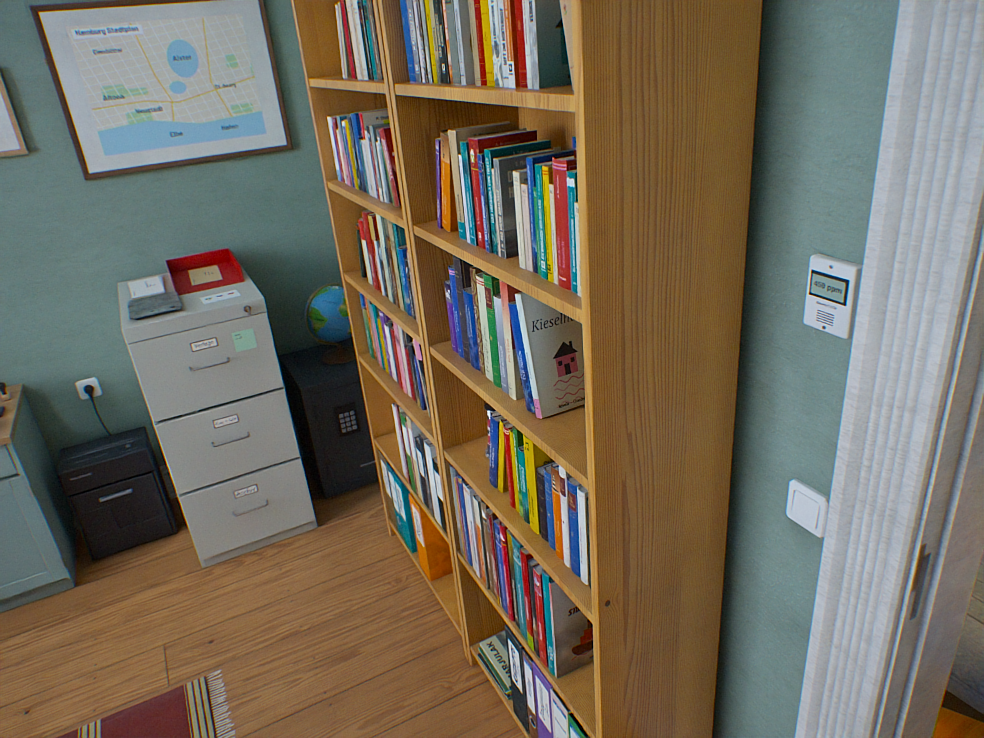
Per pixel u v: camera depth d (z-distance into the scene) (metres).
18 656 2.468
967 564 1.113
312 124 3.026
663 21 0.945
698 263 1.125
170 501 3.158
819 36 0.973
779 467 1.267
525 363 1.402
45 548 2.623
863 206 0.982
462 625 2.239
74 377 2.933
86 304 2.861
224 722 2.159
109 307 2.904
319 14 2.112
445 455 1.925
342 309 3.021
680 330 1.158
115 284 2.885
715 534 1.396
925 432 0.966
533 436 1.370
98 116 2.648
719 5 0.977
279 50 2.869
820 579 1.207
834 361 1.097
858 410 1.048
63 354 2.884
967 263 0.860
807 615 1.304
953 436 0.976
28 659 2.451
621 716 1.463
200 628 2.523
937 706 1.268
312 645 2.411
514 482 1.623
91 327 2.898
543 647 1.653
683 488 1.301
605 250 1.031
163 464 3.233
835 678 1.258
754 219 1.165
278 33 2.846
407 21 1.467
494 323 1.486
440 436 1.908
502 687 2.053
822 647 1.252
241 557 2.862
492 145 1.350
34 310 2.782
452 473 1.935
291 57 2.898
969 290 0.880
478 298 1.528
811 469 1.200
